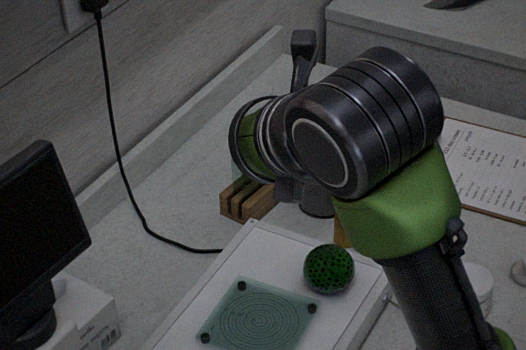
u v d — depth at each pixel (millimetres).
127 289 1321
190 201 1472
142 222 1429
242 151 680
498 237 1385
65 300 1204
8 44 1136
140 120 1524
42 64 1202
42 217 780
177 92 1597
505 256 1352
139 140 1539
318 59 2071
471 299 599
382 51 562
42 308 802
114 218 1445
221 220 1434
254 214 1410
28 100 1268
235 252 1300
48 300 805
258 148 641
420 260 579
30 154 765
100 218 1439
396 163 551
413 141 550
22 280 771
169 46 1532
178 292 1314
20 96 1251
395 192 558
